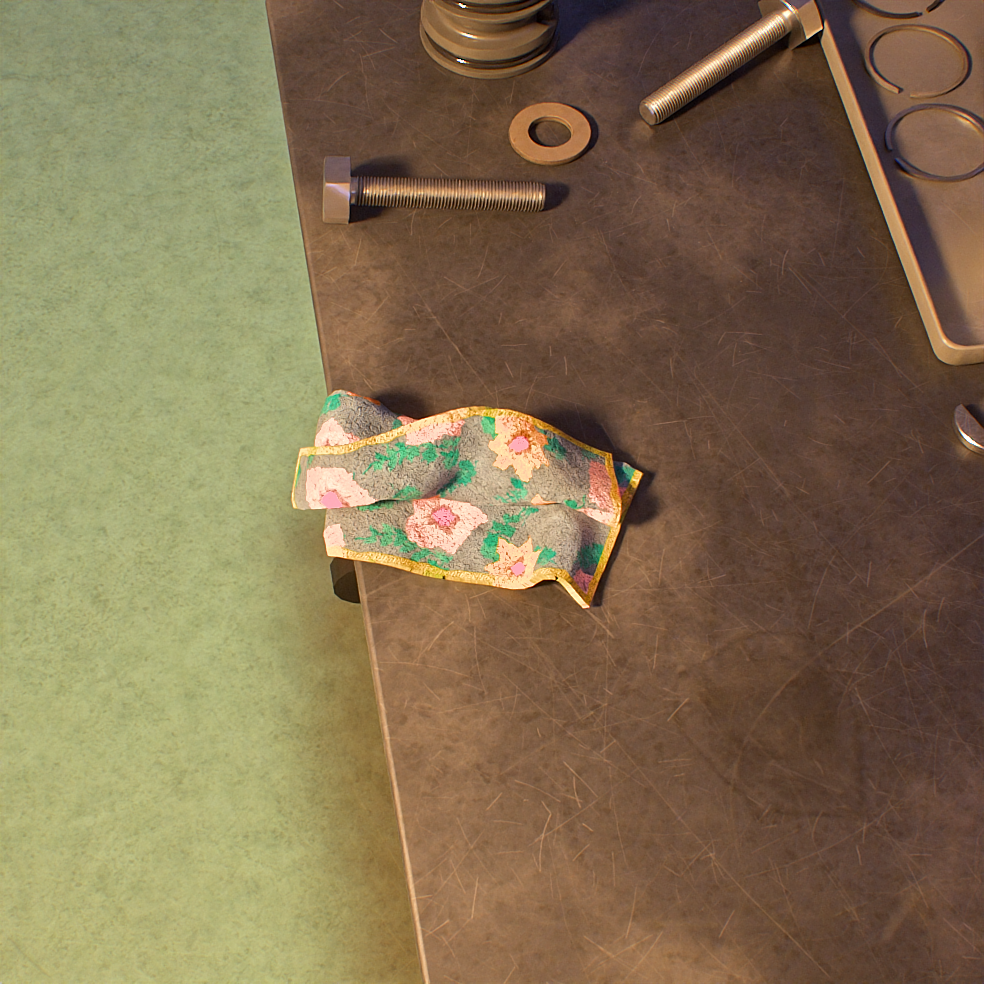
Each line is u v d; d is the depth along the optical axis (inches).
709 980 30.22
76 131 84.68
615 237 38.93
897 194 39.44
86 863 65.32
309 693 68.99
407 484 34.07
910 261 37.65
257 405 76.21
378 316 37.78
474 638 33.71
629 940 30.60
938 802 31.93
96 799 66.66
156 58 87.25
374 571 34.49
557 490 33.97
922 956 30.43
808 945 30.54
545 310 37.86
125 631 70.43
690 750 32.48
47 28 88.39
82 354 77.66
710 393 36.71
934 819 31.76
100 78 86.54
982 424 36.30
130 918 64.21
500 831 31.66
